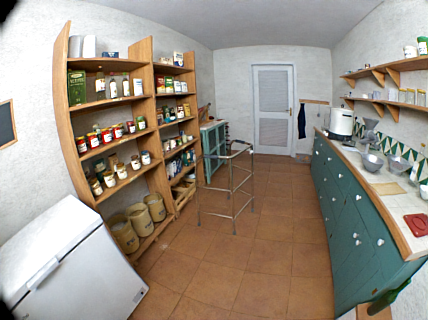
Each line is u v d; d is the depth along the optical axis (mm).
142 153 1377
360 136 1621
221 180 2709
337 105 2466
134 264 1140
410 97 595
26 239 303
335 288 738
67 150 713
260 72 3109
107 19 818
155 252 1347
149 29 1372
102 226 644
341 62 1938
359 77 1411
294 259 1204
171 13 1285
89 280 478
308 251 1254
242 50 2938
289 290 927
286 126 3384
